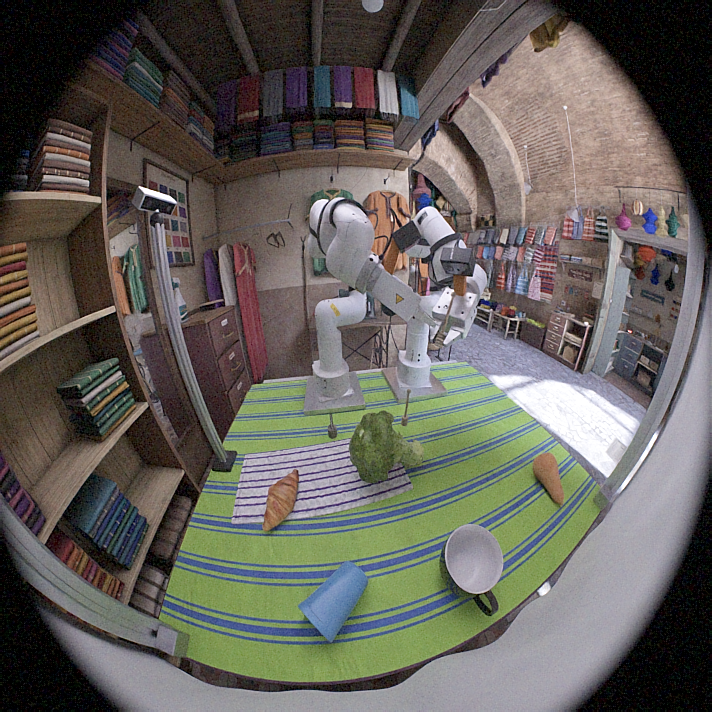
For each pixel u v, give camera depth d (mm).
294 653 133
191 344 1009
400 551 264
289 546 276
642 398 1050
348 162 1397
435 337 371
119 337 424
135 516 368
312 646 144
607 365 1696
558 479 254
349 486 384
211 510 312
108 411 360
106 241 299
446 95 650
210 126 763
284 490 333
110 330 405
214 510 314
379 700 66
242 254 1324
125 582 214
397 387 681
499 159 2727
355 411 609
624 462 146
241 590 198
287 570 240
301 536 294
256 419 581
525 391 1885
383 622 172
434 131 1081
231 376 1264
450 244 417
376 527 307
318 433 531
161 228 218
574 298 2220
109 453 453
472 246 5049
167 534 514
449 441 471
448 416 556
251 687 242
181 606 143
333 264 351
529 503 272
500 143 2379
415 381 660
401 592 207
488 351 2978
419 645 135
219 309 1238
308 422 571
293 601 198
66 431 254
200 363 1065
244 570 228
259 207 1520
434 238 452
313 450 473
